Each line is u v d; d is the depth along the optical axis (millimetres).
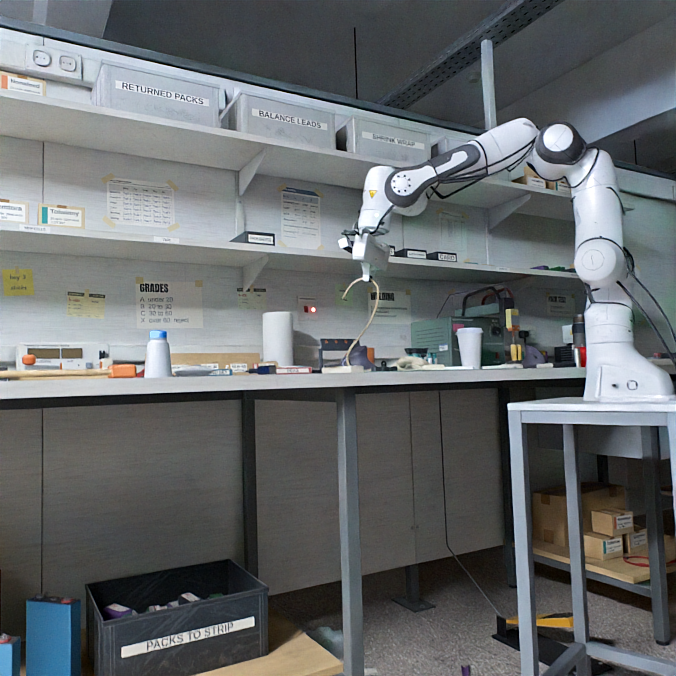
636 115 4006
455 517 2464
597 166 1492
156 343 1356
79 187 1851
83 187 1856
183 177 2013
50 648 1404
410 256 2151
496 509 2575
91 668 1494
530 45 4114
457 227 2585
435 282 2468
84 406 1811
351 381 1402
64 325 1773
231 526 2004
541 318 2754
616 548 2260
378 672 1821
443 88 4689
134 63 1962
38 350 1491
